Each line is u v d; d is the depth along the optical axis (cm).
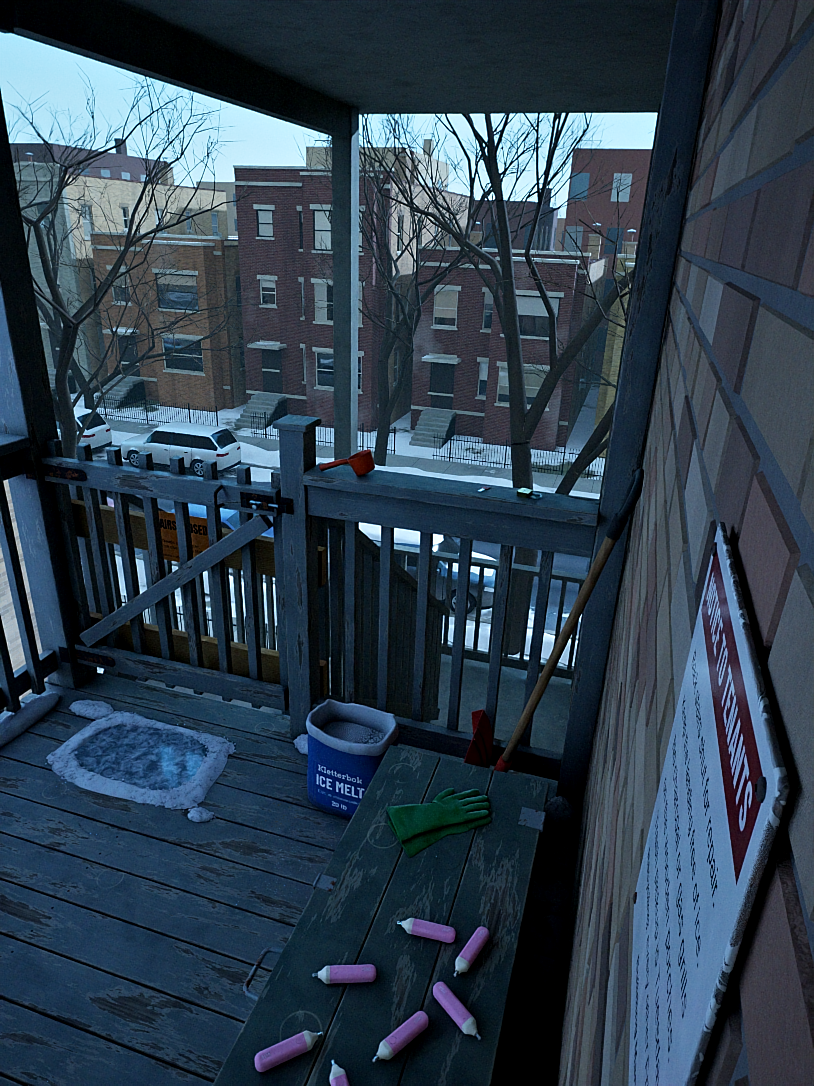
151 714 281.7
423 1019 127.5
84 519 277.1
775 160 44.4
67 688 296.3
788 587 25.9
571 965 141.2
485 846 166.9
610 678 178.8
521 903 153.1
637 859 57.0
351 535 235.5
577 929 143.2
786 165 41.2
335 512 229.6
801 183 34.4
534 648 230.7
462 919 149.0
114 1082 161.1
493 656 236.5
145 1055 167.6
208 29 290.9
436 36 288.3
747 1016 21.9
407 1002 132.6
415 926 144.6
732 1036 23.3
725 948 22.9
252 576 253.1
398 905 151.5
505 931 146.8
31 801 238.6
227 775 252.0
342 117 453.5
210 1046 168.8
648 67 326.6
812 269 29.5
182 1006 177.2
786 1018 18.4
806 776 19.8
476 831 171.1
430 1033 127.6
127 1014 175.0
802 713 21.0
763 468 34.1
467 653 597.5
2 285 231.9
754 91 60.8
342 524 266.8
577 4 241.9
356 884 156.0
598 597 212.3
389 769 189.6
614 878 76.0
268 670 277.7
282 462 227.5
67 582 280.8
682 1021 27.6
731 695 28.2
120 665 284.4
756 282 45.5
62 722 275.3
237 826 230.9
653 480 126.9
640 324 181.0
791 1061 17.6
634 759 76.1
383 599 241.1
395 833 169.0
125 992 179.9
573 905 185.6
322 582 255.0
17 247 235.1
